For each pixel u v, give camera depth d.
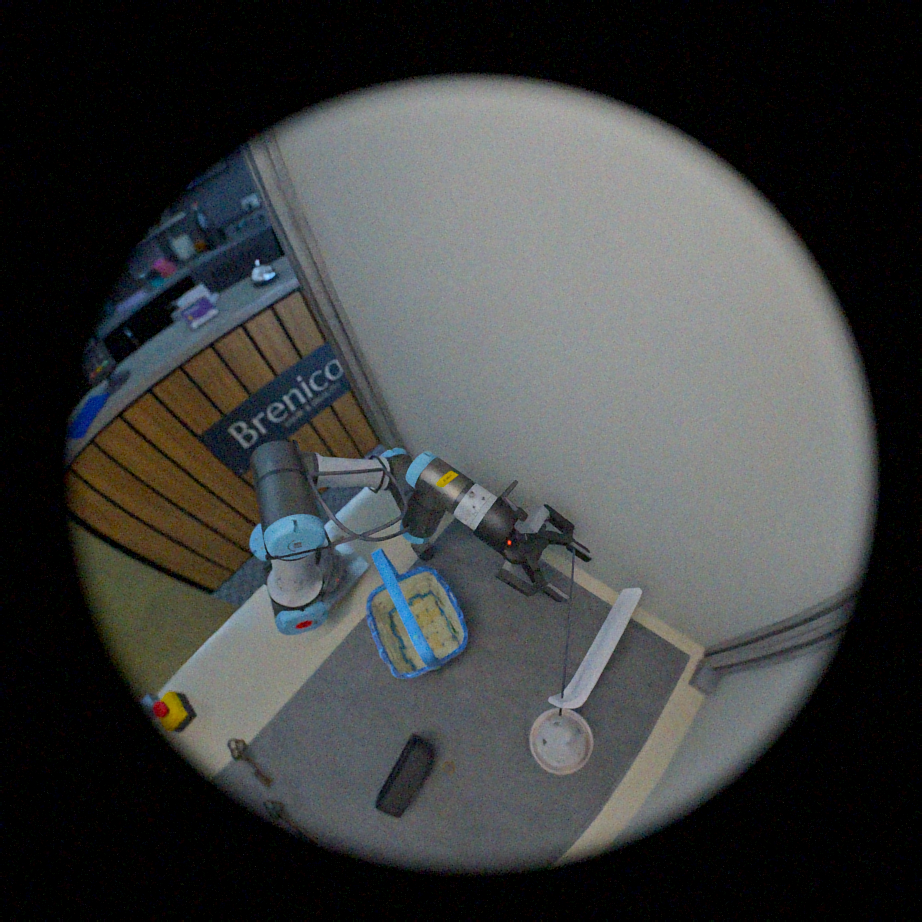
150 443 0.899
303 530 0.426
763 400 0.259
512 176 0.260
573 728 0.533
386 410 0.815
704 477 0.357
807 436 0.251
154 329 1.899
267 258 1.149
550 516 0.542
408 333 0.532
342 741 0.619
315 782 0.579
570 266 0.290
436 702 0.645
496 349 0.431
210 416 0.994
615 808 0.508
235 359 0.971
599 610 0.704
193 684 0.700
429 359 0.547
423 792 0.559
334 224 0.448
